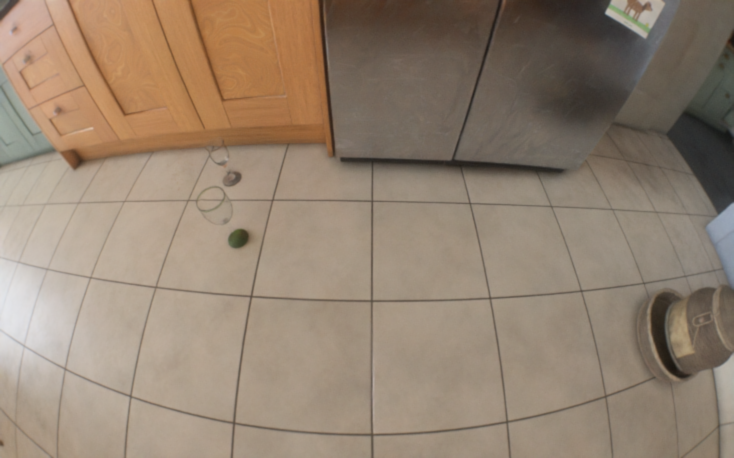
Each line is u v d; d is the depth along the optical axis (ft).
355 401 1.920
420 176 3.206
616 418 1.737
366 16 1.710
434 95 2.280
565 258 2.673
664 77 3.328
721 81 4.164
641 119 4.181
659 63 3.138
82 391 1.593
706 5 1.846
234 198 2.929
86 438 1.349
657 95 3.669
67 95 2.082
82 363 1.744
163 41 1.931
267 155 3.314
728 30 2.010
